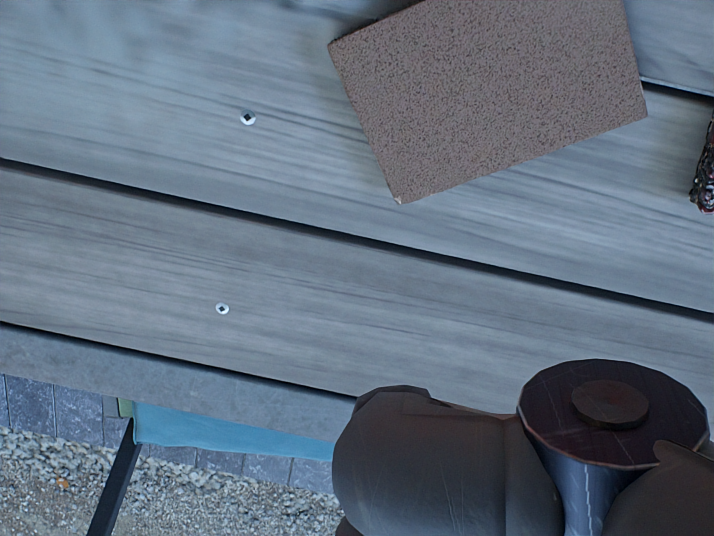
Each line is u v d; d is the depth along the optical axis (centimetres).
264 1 25.0
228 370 34.5
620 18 22.6
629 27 23.9
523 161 25.6
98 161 28.6
